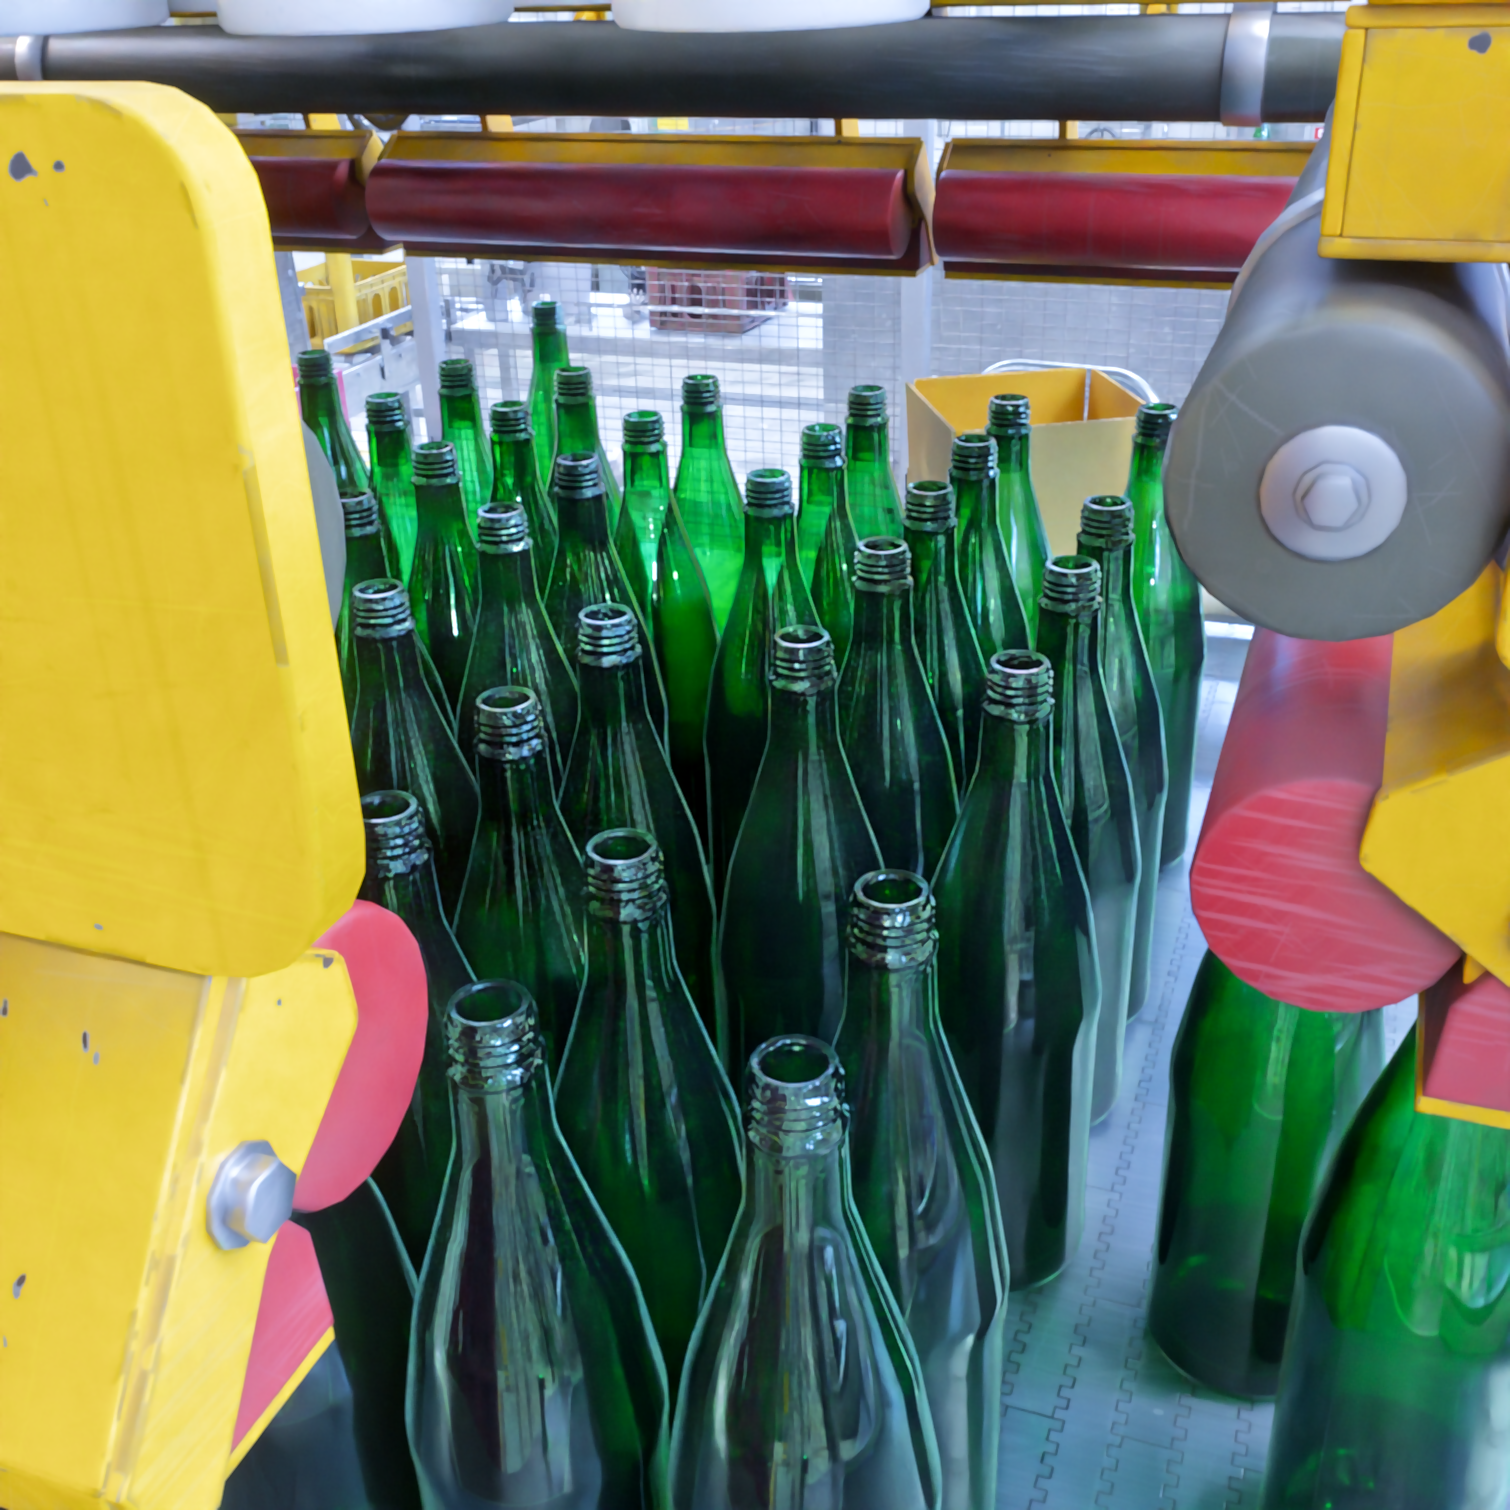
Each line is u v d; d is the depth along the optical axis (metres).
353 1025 0.305
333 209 1.283
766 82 1.112
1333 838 0.352
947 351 4.486
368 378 4.667
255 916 0.230
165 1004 0.269
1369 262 0.337
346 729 0.223
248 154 1.330
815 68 1.096
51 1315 0.267
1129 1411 0.732
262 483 0.199
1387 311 0.298
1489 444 0.295
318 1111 0.298
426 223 1.261
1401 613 0.313
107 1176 0.268
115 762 0.226
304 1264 0.303
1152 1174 0.867
